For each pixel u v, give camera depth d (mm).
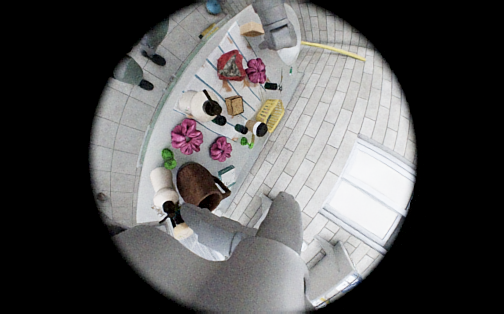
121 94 410
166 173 255
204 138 348
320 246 337
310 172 444
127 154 614
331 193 408
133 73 189
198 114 180
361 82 358
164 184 223
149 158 229
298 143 502
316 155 445
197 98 164
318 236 352
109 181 518
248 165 610
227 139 433
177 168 315
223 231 72
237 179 629
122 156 581
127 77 173
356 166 384
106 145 441
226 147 420
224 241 71
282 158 530
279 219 74
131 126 570
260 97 444
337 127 412
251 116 469
